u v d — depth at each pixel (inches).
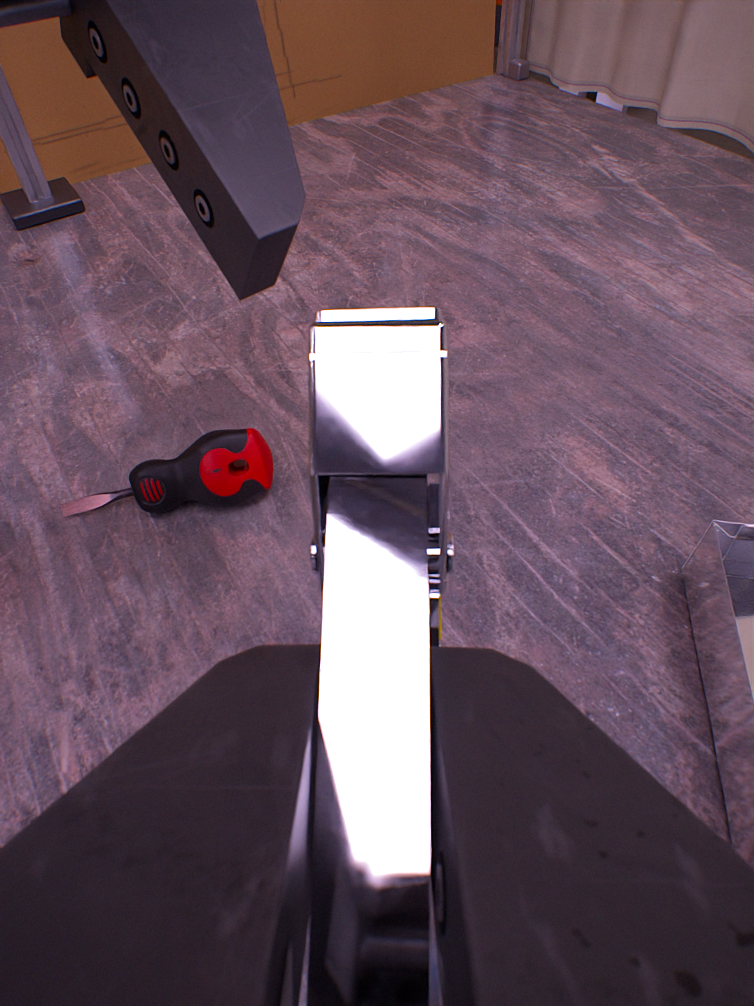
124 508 12.89
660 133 24.99
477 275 18.30
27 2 5.48
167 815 2.55
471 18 40.75
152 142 5.73
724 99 24.15
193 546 12.19
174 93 5.09
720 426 13.86
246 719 3.17
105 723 9.93
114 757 2.89
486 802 2.64
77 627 11.09
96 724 9.93
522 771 2.83
